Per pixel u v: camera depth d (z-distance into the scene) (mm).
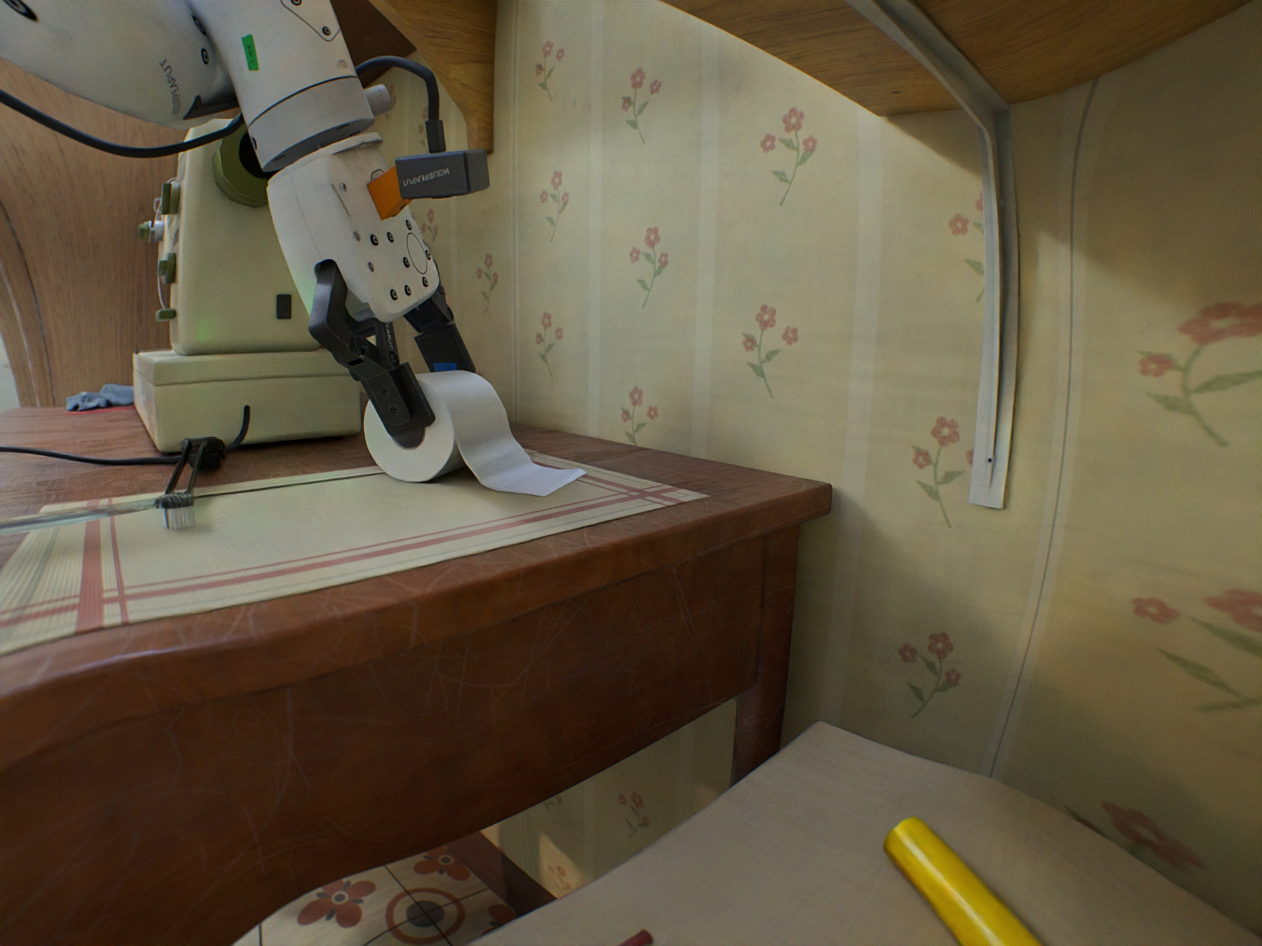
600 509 355
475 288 756
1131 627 294
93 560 242
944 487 378
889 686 414
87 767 180
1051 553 327
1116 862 258
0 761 157
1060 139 298
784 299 450
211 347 492
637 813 625
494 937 214
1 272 807
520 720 298
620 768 638
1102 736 308
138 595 214
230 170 447
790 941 210
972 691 367
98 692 164
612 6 543
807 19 253
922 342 380
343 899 849
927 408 382
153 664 174
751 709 440
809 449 446
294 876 227
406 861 965
